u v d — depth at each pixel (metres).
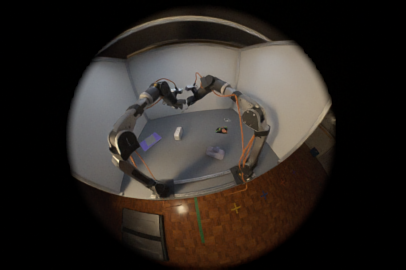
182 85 0.841
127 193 0.345
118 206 0.683
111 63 0.237
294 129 0.344
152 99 0.219
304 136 0.256
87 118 0.174
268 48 0.263
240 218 0.728
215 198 1.016
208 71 0.764
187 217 0.803
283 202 0.691
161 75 0.685
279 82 0.355
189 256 0.315
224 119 0.965
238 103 0.252
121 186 0.370
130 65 0.459
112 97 0.377
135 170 0.186
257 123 0.204
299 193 0.653
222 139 0.716
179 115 1.087
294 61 0.153
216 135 0.758
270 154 0.553
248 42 1.276
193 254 0.346
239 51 0.556
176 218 0.779
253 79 0.610
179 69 0.688
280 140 0.489
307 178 0.770
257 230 0.509
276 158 0.514
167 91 0.280
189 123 0.923
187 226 0.696
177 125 0.906
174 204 0.944
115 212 0.568
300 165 1.078
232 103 1.136
